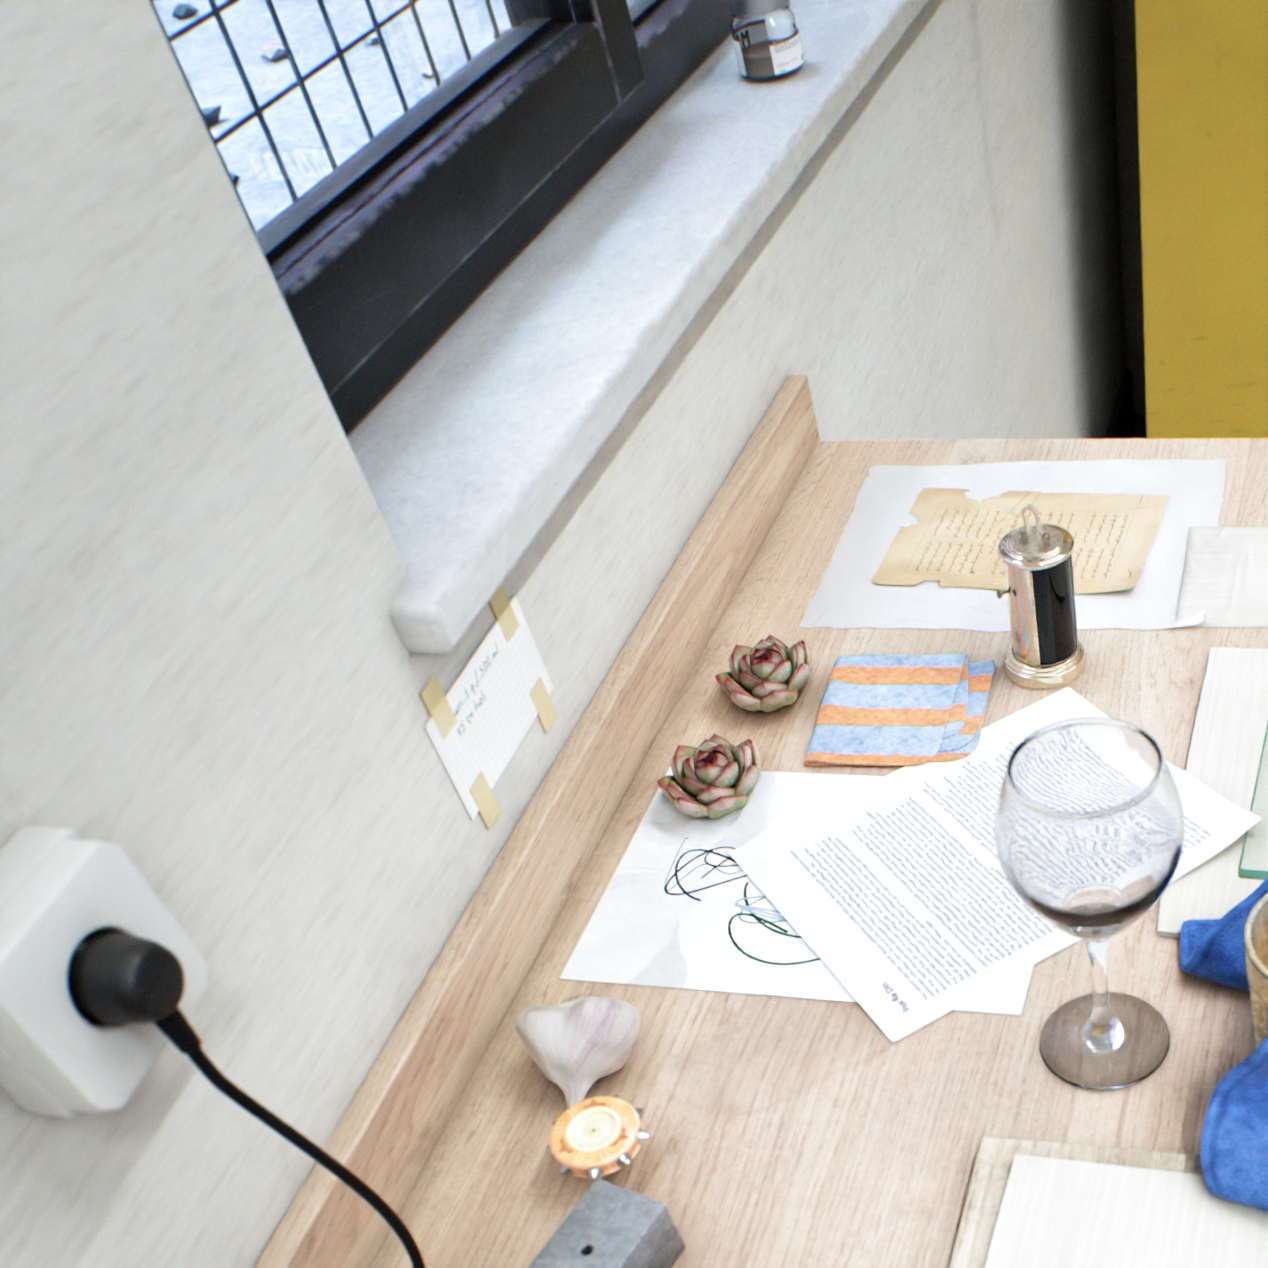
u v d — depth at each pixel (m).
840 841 0.967
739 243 1.097
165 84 0.599
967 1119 0.809
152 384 0.610
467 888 0.879
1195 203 2.223
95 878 0.556
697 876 0.962
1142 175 2.207
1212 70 2.079
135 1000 0.553
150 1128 0.651
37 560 0.565
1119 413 2.953
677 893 0.953
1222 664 1.039
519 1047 0.882
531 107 1.037
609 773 1.000
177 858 0.651
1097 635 1.085
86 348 0.576
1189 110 2.125
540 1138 0.835
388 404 0.943
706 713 1.077
